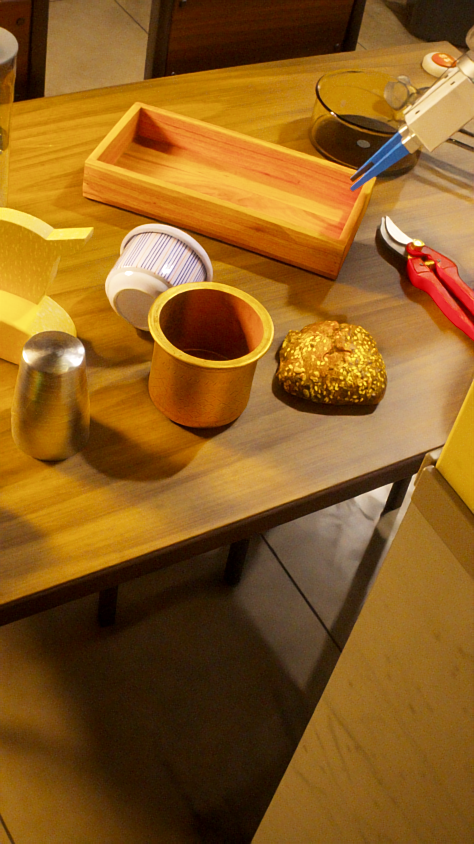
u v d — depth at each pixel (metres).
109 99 1.398
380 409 1.090
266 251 1.213
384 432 1.070
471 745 0.555
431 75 1.580
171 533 0.950
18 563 0.905
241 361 0.968
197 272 1.080
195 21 1.449
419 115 1.099
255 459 1.021
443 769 0.587
